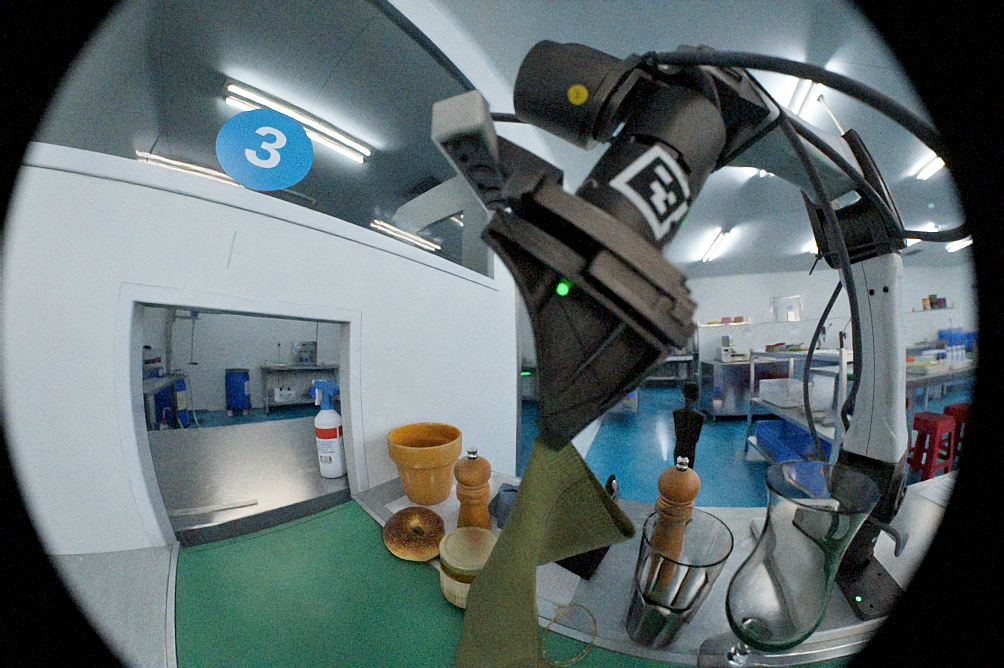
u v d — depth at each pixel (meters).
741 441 1.516
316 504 0.343
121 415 0.088
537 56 0.080
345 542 0.233
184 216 0.163
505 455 0.833
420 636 0.119
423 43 0.562
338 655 0.079
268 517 0.260
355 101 1.087
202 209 0.183
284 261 0.299
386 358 0.462
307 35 0.545
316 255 0.345
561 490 0.116
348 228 0.390
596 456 1.938
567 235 0.120
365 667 0.075
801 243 2.021
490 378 0.776
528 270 0.113
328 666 0.065
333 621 0.113
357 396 0.397
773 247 2.455
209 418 1.947
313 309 0.339
